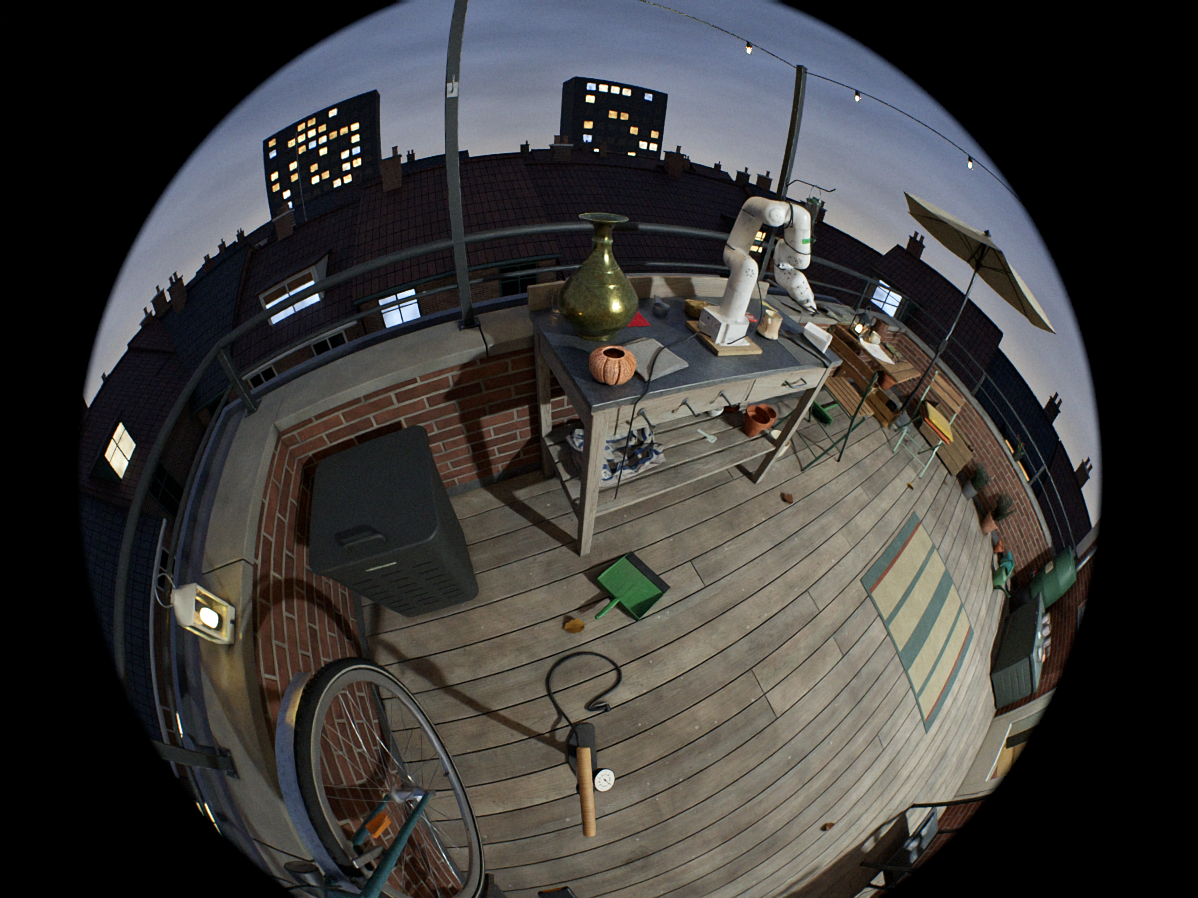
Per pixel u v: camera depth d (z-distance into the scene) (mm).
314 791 172
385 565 797
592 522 1215
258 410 832
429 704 993
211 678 280
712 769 881
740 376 847
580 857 627
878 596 1305
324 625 835
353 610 1102
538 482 1663
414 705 682
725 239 1168
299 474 975
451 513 1198
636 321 974
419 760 849
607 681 1125
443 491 1135
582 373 788
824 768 787
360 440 1088
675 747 954
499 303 2719
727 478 1748
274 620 571
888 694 949
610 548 1473
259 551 609
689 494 1671
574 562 1424
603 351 734
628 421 853
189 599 266
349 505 804
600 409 737
